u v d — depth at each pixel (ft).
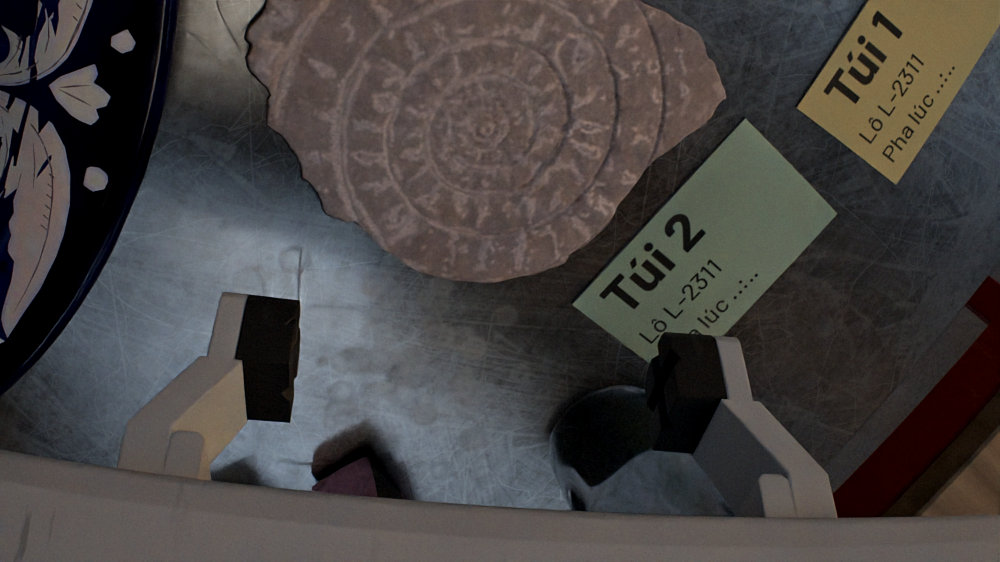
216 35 0.751
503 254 0.870
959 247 1.001
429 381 0.930
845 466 5.230
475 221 0.850
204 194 0.806
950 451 1.269
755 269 0.949
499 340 0.927
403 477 0.971
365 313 0.886
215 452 0.570
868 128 0.909
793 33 0.856
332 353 0.896
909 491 1.289
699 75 0.836
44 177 0.659
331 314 0.879
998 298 2.731
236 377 0.554
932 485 1.263
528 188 0.848
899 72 0.891
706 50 0.846
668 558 0.472
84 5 0.615
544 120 0.824
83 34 0.624
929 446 1.311
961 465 1.241
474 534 0.466
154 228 0.808
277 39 0.752
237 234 0.828
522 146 0.831
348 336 0.892
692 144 0.882
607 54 0.811
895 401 5.109
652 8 0.801
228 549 0.437
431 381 0.930
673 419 0.603
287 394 0.583
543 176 0.846
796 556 0.482
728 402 0.587
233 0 0.742
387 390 0.924
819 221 0.942
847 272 0.981
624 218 0.900
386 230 0.837
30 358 0.709
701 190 0.900
